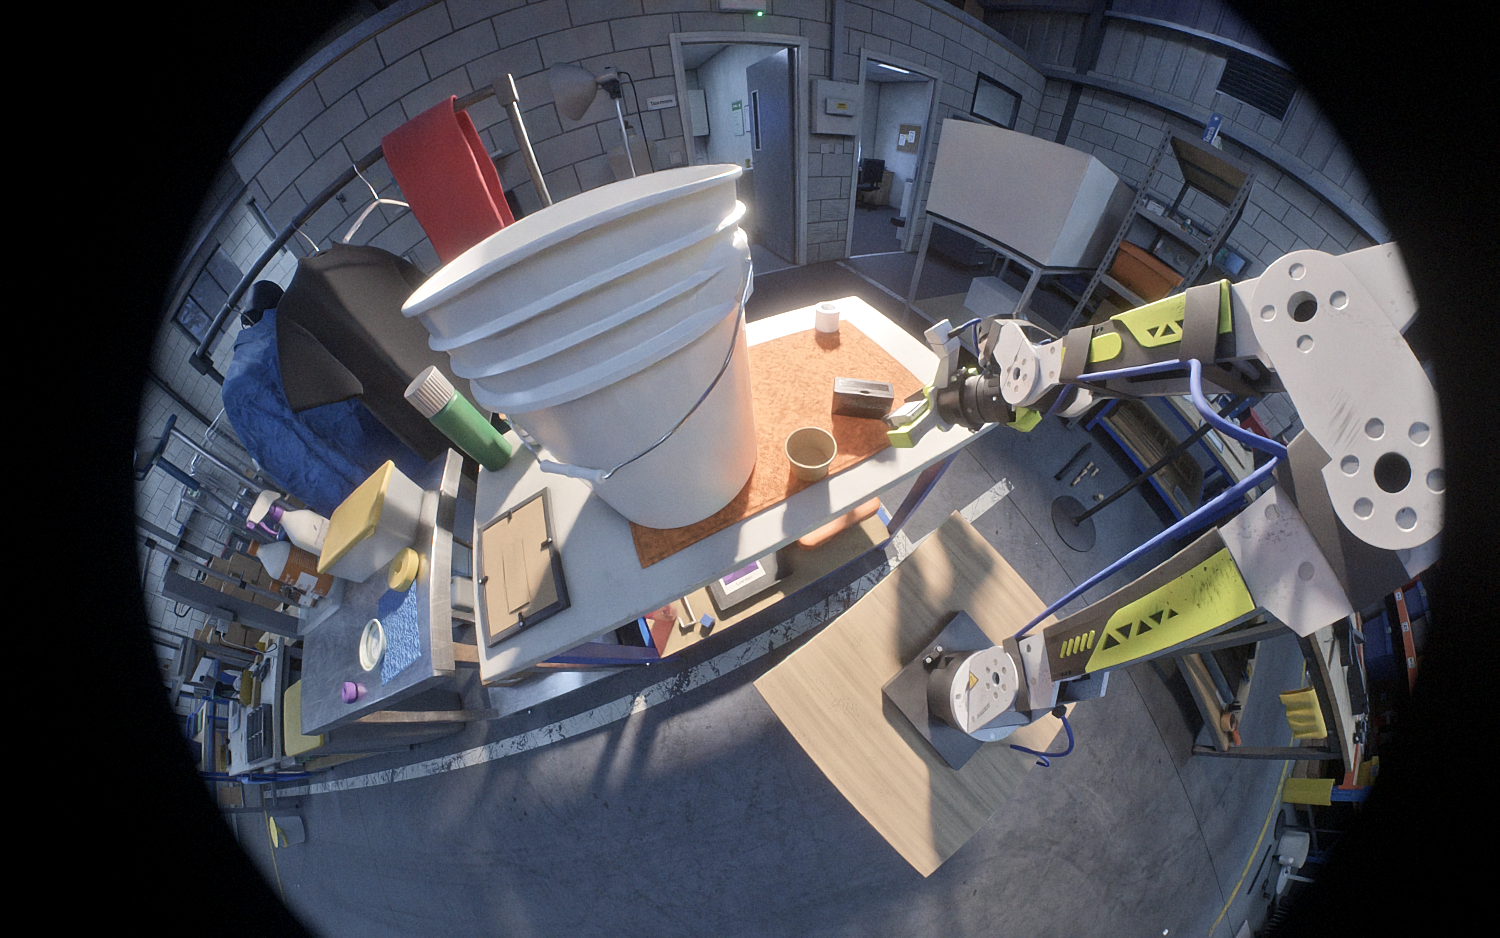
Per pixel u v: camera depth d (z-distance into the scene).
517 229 0.205
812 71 1.174
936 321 1.813
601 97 0.891
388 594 0.292
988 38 0.899
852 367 0.582
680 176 0.227
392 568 0.297
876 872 0.619
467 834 0.509
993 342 0.253
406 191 0.192
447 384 0.337
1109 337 0.116
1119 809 0.544
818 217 2.351
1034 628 0.328
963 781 0.242
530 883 0.464
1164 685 0.787
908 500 0.881
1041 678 0.152
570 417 0.196
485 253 0.187
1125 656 0.092
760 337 0.646
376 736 0.371
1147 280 0.812
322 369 0.187
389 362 0.353
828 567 1.020
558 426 0.203
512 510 0.425
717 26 0.734
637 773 0.819
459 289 0.089
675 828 0.716
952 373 0.321
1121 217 0.858
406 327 0.415
